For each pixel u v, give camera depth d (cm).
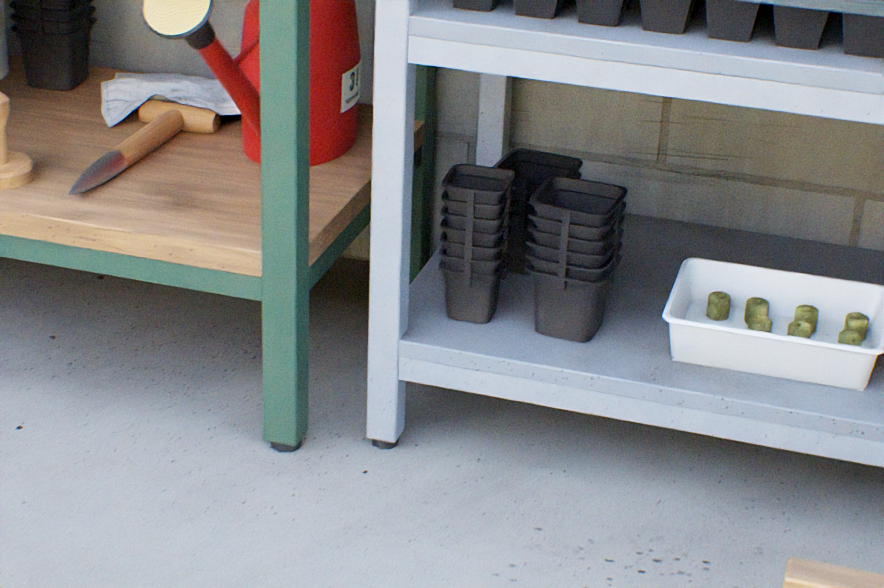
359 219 195.6
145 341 209.5
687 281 189.0
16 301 218.1
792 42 160.9
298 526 173.8
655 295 194.4
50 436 188.1
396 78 169.1
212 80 216.0
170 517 174.5
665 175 215.2
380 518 175.7
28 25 216.3
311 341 211.1
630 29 165.0
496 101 212.0
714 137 211.2
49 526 172.2
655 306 191.7
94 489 178.7
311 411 195.3
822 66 156.4
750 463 188.5
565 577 167.4
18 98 217.1
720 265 189.9
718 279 190.4
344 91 199.0
